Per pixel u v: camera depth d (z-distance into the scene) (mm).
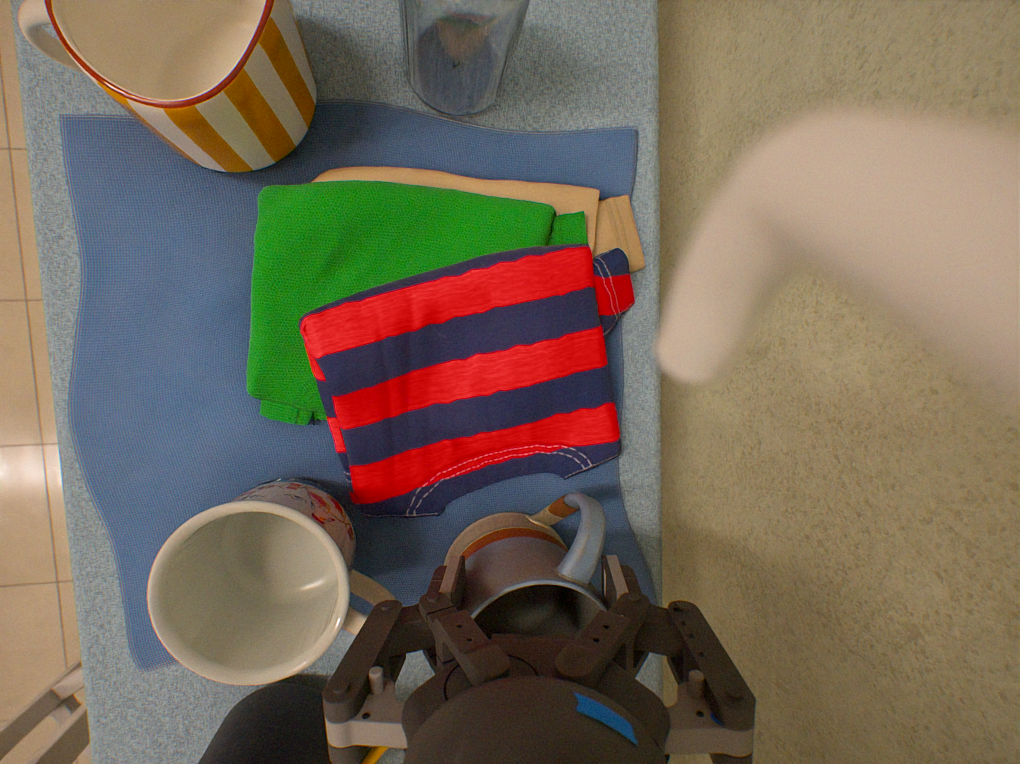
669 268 426
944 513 206
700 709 171
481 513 339
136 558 316
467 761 120
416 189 293
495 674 169
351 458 312
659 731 158
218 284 309
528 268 295
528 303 301
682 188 399
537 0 319
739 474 342
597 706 135
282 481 304
